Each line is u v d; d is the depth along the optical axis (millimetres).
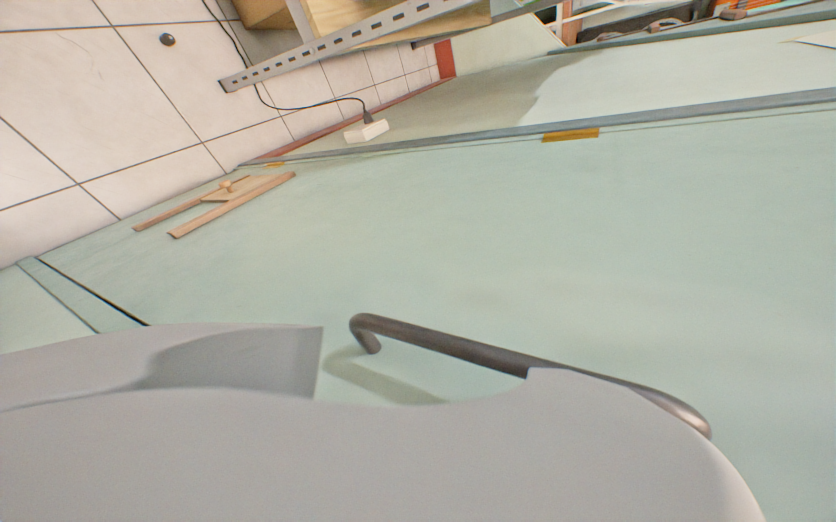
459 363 160
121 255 465
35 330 321
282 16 854
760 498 94
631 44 1115
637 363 138
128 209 723
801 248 169
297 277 278
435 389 151
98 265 451
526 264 215
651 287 172
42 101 593
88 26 631
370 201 398
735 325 142
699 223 207
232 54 872
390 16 533
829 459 98
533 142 439
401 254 267
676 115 373
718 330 142
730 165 259
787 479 96
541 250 224
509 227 262
